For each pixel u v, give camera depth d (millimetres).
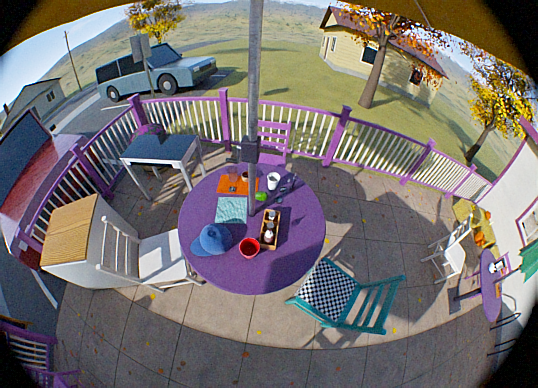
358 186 2314
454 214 2049
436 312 1093
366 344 1065
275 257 935
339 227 1890
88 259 772
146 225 1767
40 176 973
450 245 1142
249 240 916
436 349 767
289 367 995
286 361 1034
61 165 1194
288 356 1064
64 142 1372
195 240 952
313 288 1071
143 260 1104
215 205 1131
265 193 1133
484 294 516
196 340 1107
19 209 637
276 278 860
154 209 1912
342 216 1985
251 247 958
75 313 905
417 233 1828
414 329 1046
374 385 740
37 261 743
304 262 920
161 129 1987
